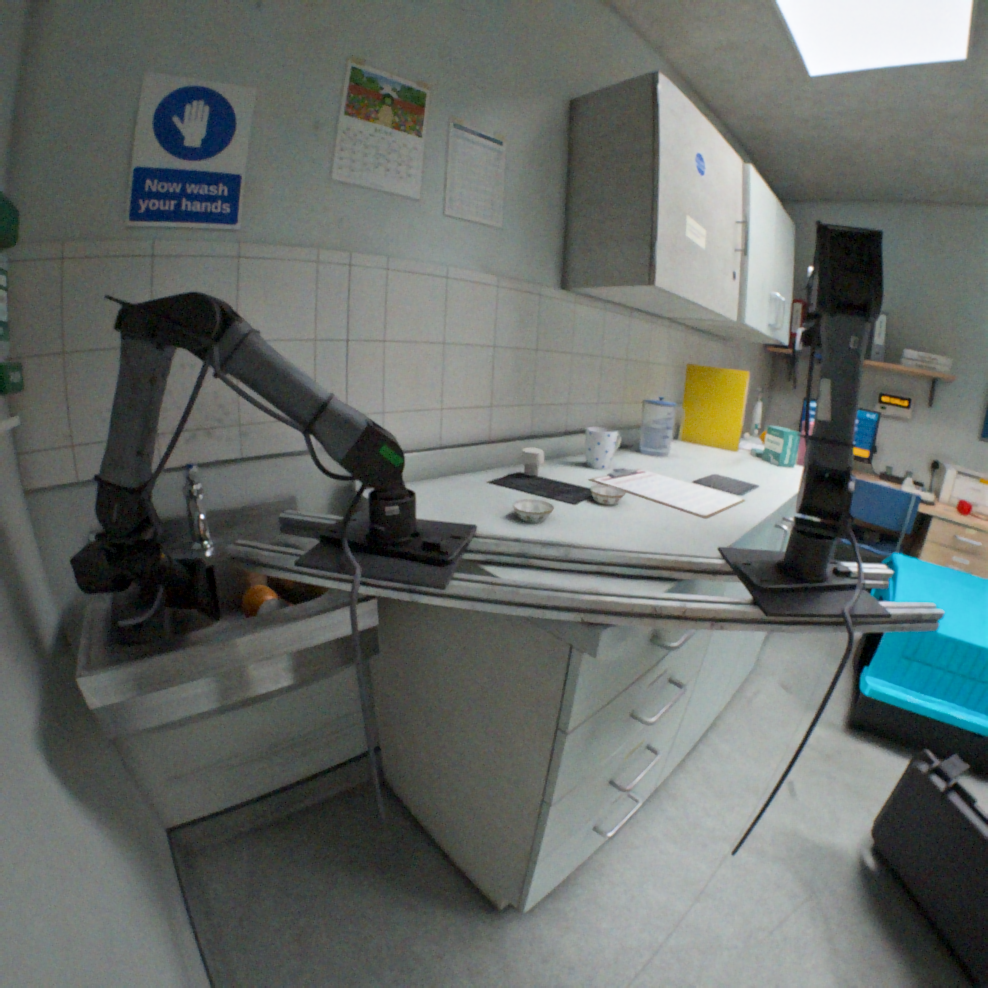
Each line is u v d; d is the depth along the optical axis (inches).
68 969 7.04
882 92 39.64
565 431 52.37
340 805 40.60
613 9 39.53
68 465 21.07
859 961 20.31
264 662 19.76
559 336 47.78
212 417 27.19
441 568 20.11
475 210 36.69
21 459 18.81
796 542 19.14
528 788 23.89
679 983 22.64
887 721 45.52
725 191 44.60
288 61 22.22
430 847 36.97
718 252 45.89
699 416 65.75
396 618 33.13
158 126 18.68
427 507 32.21
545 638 20.86
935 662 40.31
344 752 42.16
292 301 28.79
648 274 38.33
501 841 27.63
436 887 32.59
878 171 61.87
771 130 61.43
